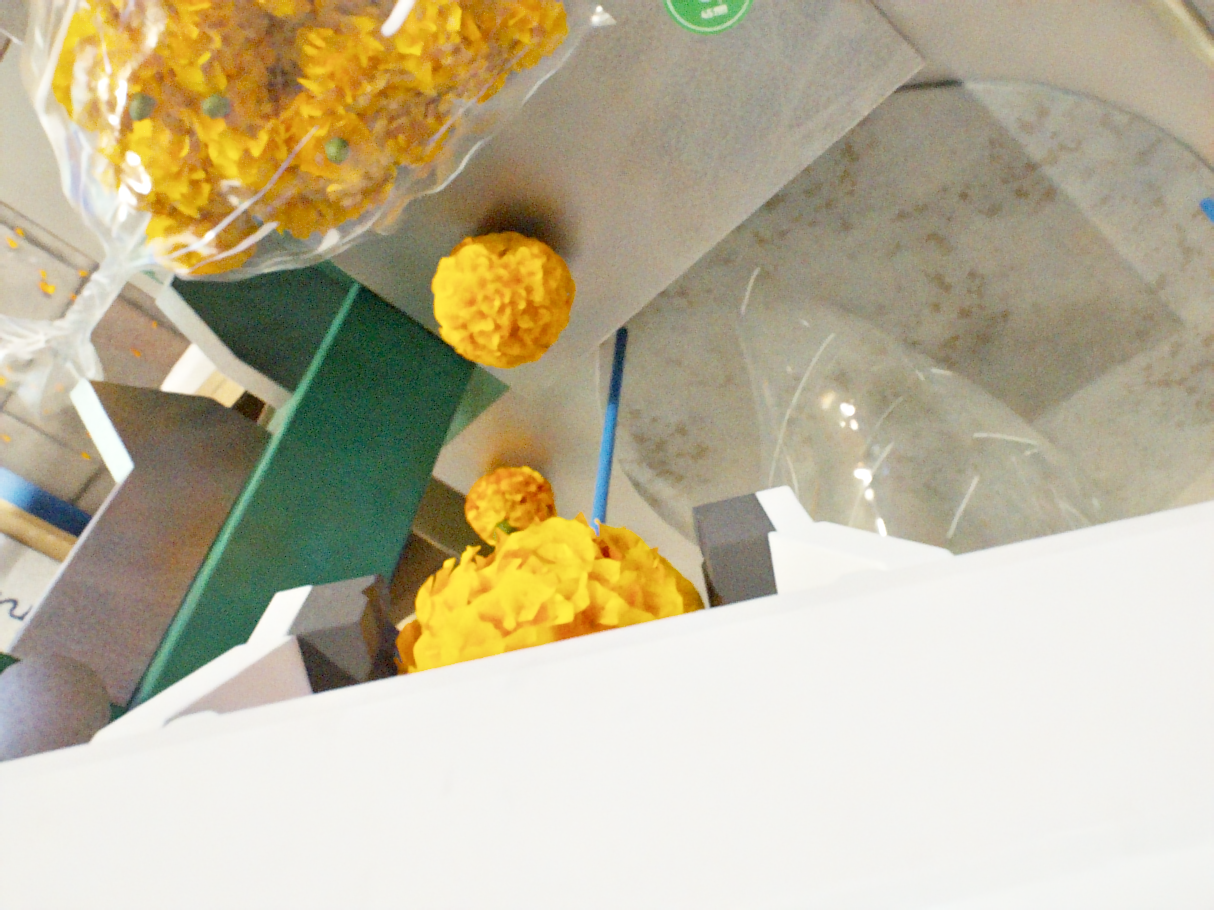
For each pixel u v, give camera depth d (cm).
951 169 45.8
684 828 6.5
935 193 46.6
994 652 7.8
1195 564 8.4
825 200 47.2
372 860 6.8
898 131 44.8
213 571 36.0
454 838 6.8
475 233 41.0
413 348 51.0
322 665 12.5
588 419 57.7
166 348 164.1
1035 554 9.1
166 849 7.3
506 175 39.2
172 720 10.7
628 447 58.0
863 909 5.9
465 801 7.2
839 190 46.8
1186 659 7.3
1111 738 6.6
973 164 45.6
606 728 7.7
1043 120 44.1
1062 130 44.3
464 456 60.2
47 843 7.6
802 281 50.1
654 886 6.1
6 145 48.9
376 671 13.1
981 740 6.8
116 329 162.2
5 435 179.4
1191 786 6.1
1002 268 48.9
